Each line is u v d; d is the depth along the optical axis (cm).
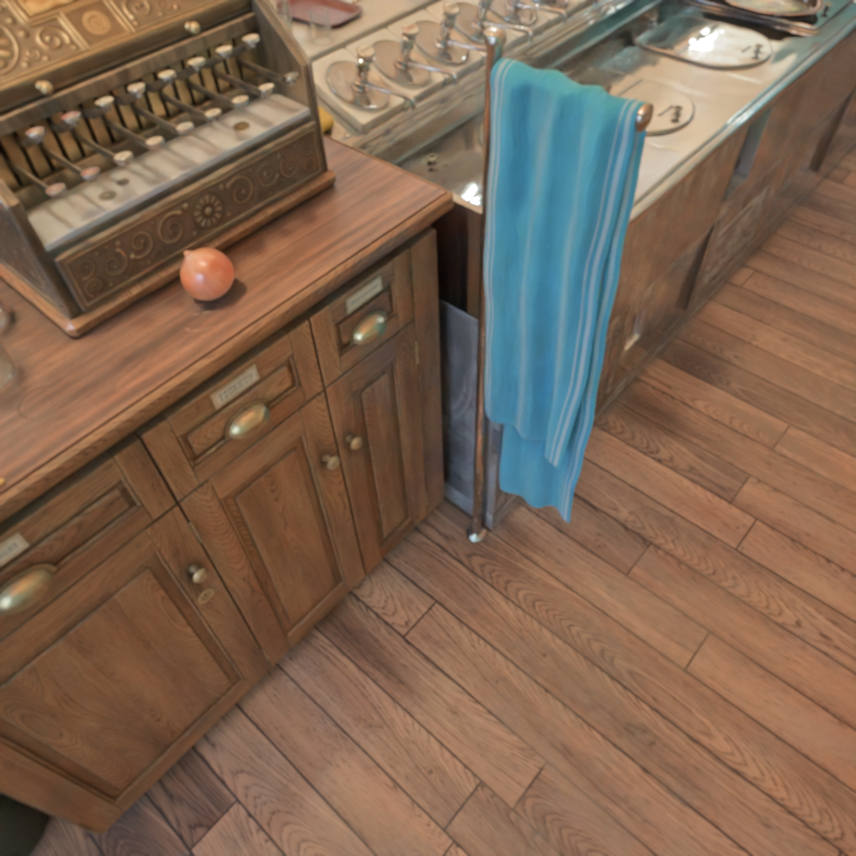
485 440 174.2
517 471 167.8
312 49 166.2
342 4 180.4
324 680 177.9
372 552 181.4
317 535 154.9
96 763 134.1
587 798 158.4
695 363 243.8
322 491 146.6
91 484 97.7
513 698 173.2
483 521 204.9
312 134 116.4
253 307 106.0
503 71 99.0
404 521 188.4
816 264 275.6
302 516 145.9
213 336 102.2
